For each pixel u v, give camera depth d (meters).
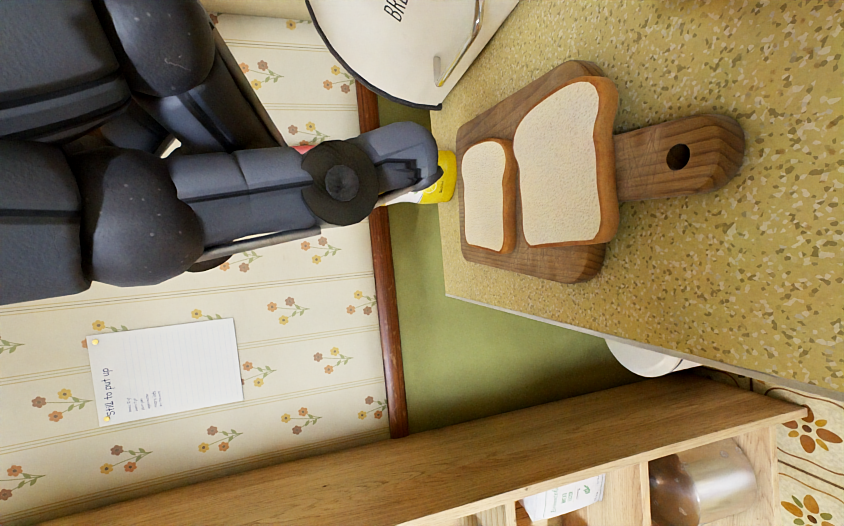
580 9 0.288
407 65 0.467
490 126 0.402
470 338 1.027
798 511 0.999
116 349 0.796
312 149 0.060
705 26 0.205
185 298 0.830
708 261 0.216
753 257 0.194
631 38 0.248
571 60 0.279
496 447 0.885
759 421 0.907
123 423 0.808
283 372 0.895
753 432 0.957
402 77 0.496
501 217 0.374
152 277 0.051
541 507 0.883
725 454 0.969
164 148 0.092
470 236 0.450
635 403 1.045
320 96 0.890
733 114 0.196
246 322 0.867
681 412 0.973
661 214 0.241
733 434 0.885
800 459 0.979
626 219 0.267
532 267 0.355
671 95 0.226
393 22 0.405
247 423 0.877
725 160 0.189
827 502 0.942
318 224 0.066
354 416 0.947
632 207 0.261
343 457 0.901
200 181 0.052
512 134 0.363
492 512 0.788
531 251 0.354
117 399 0.801
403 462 0.857
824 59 0.163
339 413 0.936
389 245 0.944
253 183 0.055
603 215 0.246
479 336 1.034
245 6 0.811
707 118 0.192
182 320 0.830
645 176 0.228
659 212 0.242
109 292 0.790
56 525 0.760
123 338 0.799
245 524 0.699
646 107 0.243
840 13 0.158
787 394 0.986
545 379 1.100
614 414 0.993
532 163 0.314
